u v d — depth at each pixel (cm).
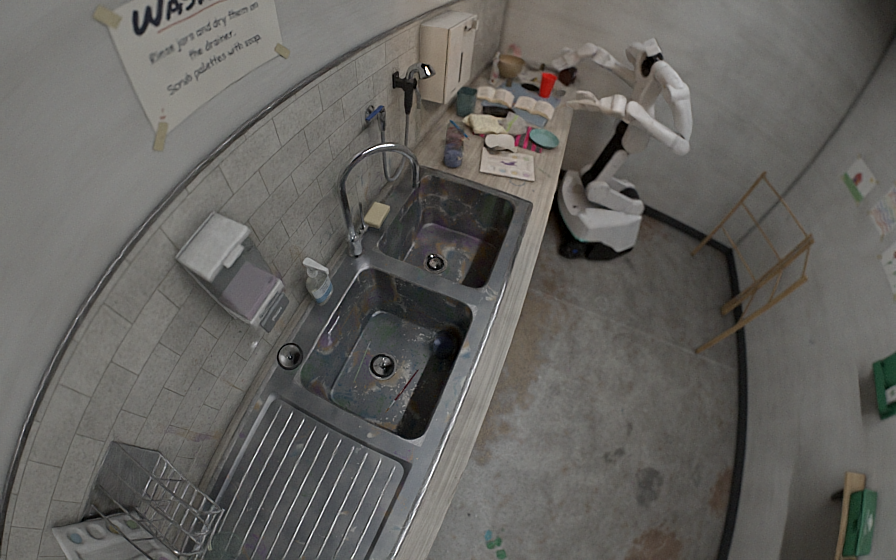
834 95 94.3
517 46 192.0
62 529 18.4
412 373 111.4
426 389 108.7
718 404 168.7
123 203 32.1
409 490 68.6
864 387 68.3
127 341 37.5
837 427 77.6
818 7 64.4
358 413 102.4
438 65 101.7
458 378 84.7
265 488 64.9
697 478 143.0
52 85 14.8
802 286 137.3
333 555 58.3
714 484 139.5
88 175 24.9
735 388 174.6
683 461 149.7
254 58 44.2
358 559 58.5
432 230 145.3
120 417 36.7
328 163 80.7
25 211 16.8
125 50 22.2
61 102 17.1
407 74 89.2
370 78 81.0
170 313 46.4
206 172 45.3
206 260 44.4
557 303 203.7
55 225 21.8
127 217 33.5
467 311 98.1
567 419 165.0
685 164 203.7
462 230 143.9
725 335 162.5
